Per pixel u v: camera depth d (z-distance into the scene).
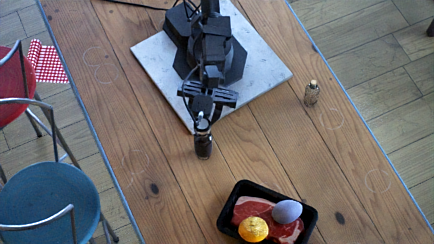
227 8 2.350
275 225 1.981
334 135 2.141
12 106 2.542
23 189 2.390
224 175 2.083
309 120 2.166
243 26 2.315
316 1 3.716
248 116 2.174
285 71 2.233
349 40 3.598
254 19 2.345
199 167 2.096
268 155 2.112
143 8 2.370
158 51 2.272
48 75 3.516
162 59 2.258
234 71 2.223
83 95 2.215
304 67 2.255
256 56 2.260
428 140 3.328
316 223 2.011
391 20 3.656
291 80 2.233
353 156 2.108
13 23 3.672
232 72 2.222
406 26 3.638
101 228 3.139
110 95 2.214
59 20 2.353
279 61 2.250
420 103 3.422
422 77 3.492
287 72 2.231
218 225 1.965
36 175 2.414
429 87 3.465
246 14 2.356
